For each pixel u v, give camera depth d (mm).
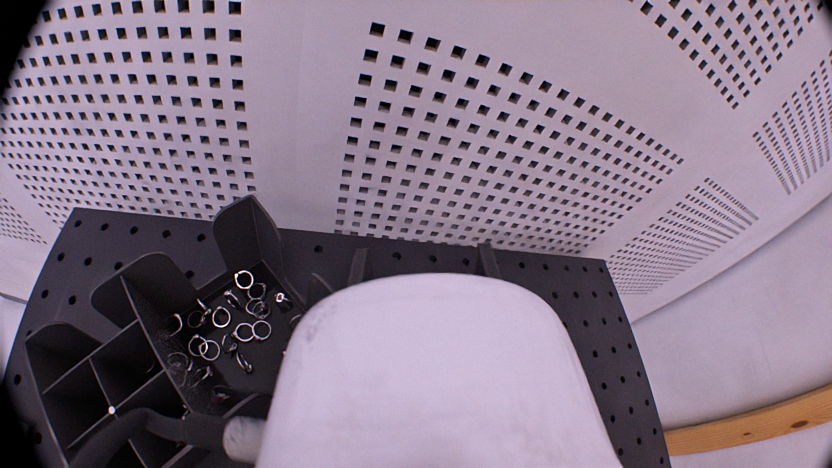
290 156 308
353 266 86
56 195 253
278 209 378
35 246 327
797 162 372
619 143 342
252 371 238
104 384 115
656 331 1200
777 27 168
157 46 168
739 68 226
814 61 185
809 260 578
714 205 485
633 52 231
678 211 489
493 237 495
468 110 288
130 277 163
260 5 172
